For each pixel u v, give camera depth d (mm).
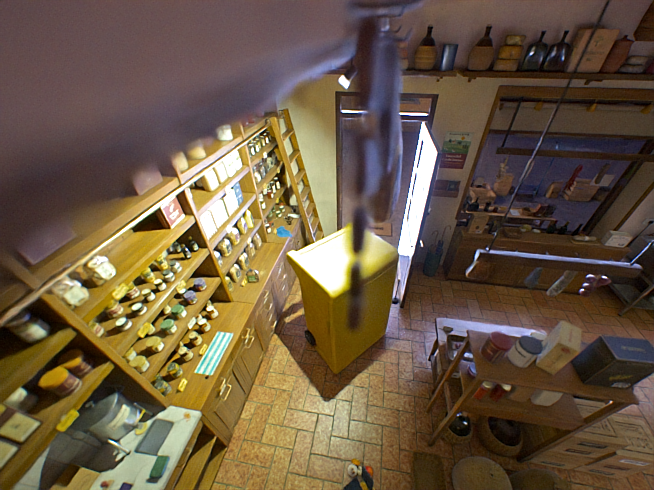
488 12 2260
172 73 96
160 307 1603
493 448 2138
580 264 1642
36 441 1056
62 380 1142
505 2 2205
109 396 1410
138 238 1607
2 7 53
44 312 1087
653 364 1232
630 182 3151
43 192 73
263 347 2808
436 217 3608
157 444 1611
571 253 3210
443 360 2219
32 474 1253
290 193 3740
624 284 3553
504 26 2299
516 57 2265
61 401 1170
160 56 90
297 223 3474
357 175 272
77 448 1446
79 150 81
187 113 127
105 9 72
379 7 413
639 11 2117
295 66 257
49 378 1131
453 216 3557
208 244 1988
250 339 2470
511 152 2945
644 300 3341
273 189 3295
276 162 3288
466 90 2637
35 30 58
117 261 1445
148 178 106
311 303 2461
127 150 97
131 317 1516
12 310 871
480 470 1878
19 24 56
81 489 1384
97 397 1402
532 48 2249
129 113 82
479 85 2594
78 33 66
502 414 1709
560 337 1359
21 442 1042
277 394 2645
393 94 451
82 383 1230
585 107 2723
